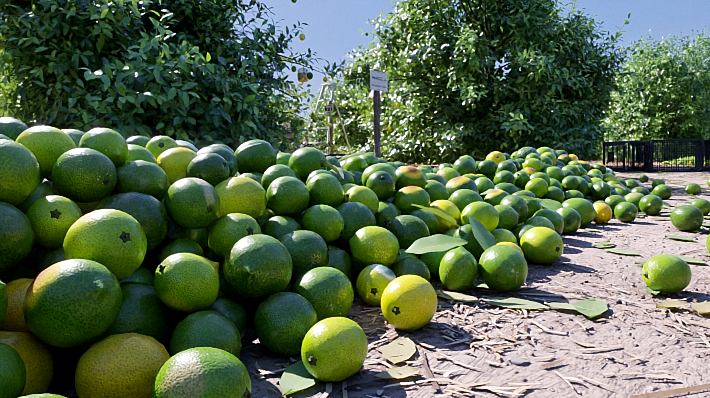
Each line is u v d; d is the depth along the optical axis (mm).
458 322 483
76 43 3497
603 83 6620
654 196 1329
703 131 11696
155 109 3333
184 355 290
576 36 6398
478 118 7295
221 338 351
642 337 435
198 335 348
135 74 3020
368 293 539
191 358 286
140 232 379
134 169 501
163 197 531
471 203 773
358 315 521
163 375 282
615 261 759
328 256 541
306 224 602
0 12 3769
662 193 1796
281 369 381
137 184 498
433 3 7637
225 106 3277
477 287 628
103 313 312
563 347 419
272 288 438
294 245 520
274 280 436
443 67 6853
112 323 328
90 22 3594
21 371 265
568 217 1020
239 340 369
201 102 3370
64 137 490
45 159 474
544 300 550
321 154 811
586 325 473
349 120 11658
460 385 347
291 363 399
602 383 340
